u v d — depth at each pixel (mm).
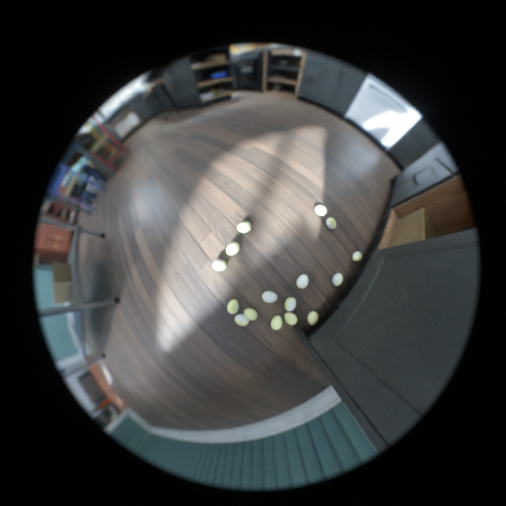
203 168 392
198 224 371
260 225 369
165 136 450
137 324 342
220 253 363
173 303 352
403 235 188
